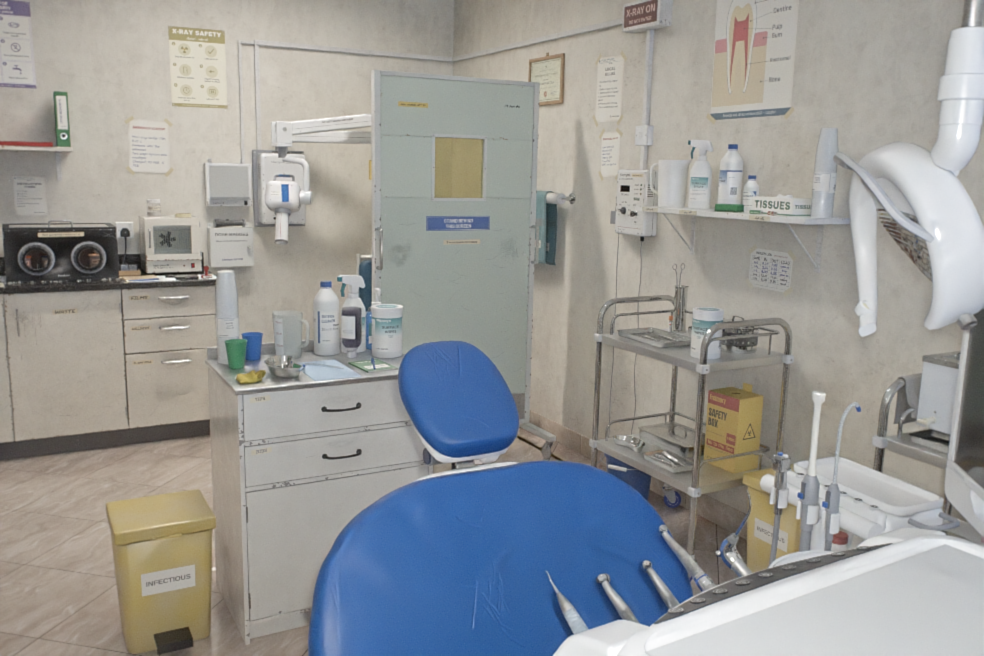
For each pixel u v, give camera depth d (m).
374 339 2.934
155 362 4.409
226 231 4.896
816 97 3.039
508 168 4.238
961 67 1.057
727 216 3.153
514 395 4.477
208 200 4.848
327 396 2.619
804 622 0.757
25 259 4.442
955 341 2.647
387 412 2.724
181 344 4.455
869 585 0.829
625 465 3.737
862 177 1.131
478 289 4.272
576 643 0.741
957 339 2.640
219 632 2.697
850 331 2.980
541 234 4.496
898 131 2.768
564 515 1.355
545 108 4.574
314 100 5.098
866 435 2.952
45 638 2.642
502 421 1.373
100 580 3.015
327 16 5.052
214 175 4.898
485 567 1.273
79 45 4.472
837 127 2.971
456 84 4.033
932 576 0.851
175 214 4.647
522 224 4.330
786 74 3.148
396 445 2.759
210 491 3.856
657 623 0.757
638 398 4.043
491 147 4.175
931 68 2.655
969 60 1.051
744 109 3.339
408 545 1.227
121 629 2.702
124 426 4.389
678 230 3.720
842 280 2.995
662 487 3.774
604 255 4.202
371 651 1.147
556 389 4.666
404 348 4.134
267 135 5.003
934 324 1.155
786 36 3.136
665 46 3.713
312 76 5.069
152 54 4.643
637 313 3.487
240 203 4.934
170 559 2.553
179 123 4.766
